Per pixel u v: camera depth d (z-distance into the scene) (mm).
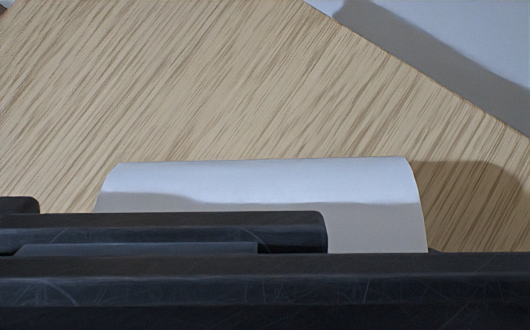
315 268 78
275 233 93
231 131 213
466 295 76
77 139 216
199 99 218
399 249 125
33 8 239
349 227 128
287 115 213
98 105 220
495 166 201
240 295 77
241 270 78
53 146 216
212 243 93
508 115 420
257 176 142
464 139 205
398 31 444
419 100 211
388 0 447
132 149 213
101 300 77
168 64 225
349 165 145
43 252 91
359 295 77
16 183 212
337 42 223
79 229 93
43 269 79
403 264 79
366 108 212
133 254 90
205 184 140
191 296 77
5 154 216
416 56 440
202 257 82
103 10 236
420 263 79
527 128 416
